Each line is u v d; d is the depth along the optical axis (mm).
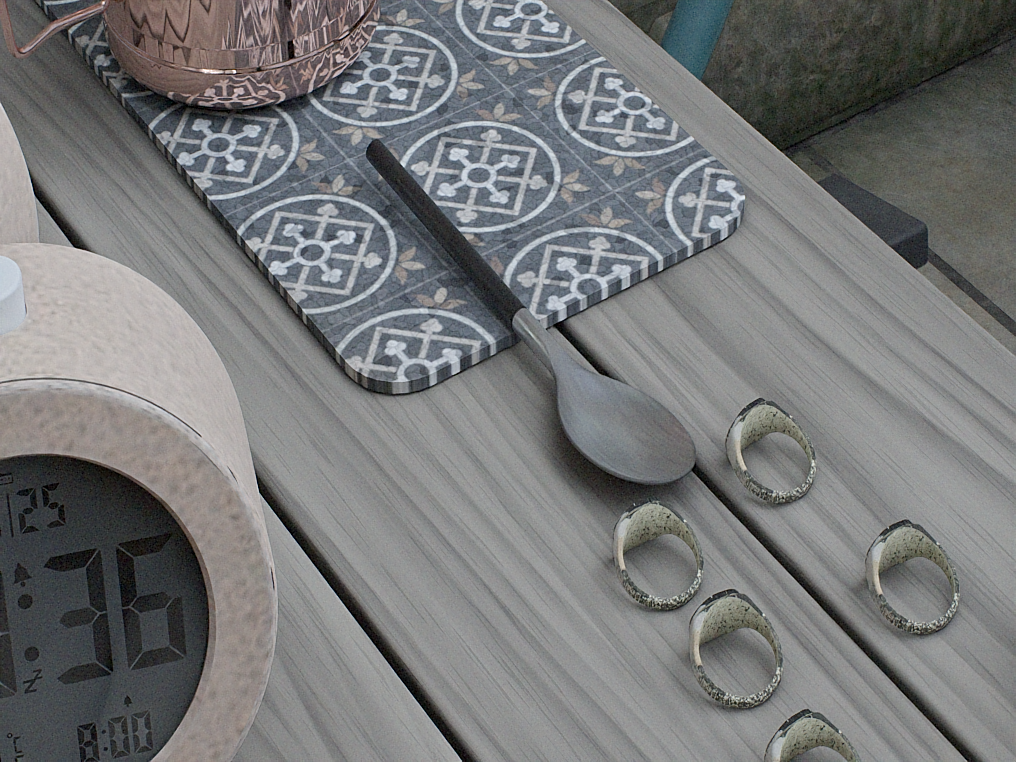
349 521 614
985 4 2414
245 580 511
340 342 657
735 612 578
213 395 513
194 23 713
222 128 728
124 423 487
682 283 678
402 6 772
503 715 568
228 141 723
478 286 666
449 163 713
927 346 656
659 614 589
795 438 626
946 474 621
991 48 2458
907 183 2299
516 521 613
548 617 589
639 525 600
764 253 686
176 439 492
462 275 676
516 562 603
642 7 2172
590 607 591
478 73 745
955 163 2319
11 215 595
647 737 562
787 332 662
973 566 598
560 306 666
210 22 712
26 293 498
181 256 692
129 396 486
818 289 674
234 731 527
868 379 647
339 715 569
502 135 722
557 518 613
